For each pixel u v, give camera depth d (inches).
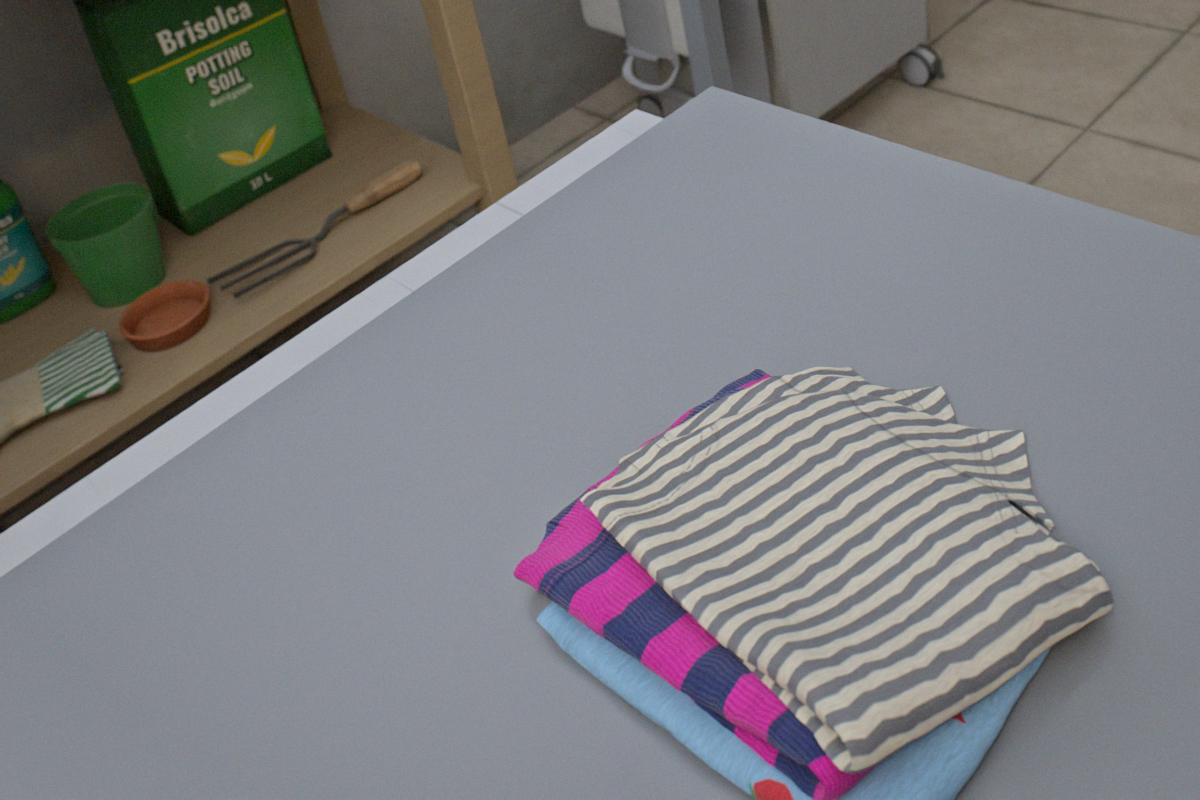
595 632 18.67
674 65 80.48
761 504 19.63
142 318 60.56
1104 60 90.39
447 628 19.92
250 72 67.59
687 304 26.18
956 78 91.59
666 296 26.54
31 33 66.96
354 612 20.52
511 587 20.41
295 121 70.21
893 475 19.72
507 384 24.87
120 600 21.66
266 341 76.87
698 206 29.43
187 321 58.30
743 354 24.48
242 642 20.40
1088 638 17.96
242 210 68.90
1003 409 22.09
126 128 66.75
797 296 25.81
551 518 21.56
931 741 16.41
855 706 15.74
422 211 65.53
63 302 63.64
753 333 24.99
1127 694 17.16
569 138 93.25
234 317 59.79
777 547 18.85
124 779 18.60
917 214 27.69
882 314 24.87
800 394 21.81
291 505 22.94
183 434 25.43
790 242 27.53
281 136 69.70
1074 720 16.95
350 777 17.97
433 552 21.35
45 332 61.49
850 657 16.57
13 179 67.77
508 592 20.33
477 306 27.37
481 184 66.75
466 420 24.14
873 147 30.48
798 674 16.30
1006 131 84.04
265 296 60.93
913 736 15.77
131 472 24.69
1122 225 26.18
